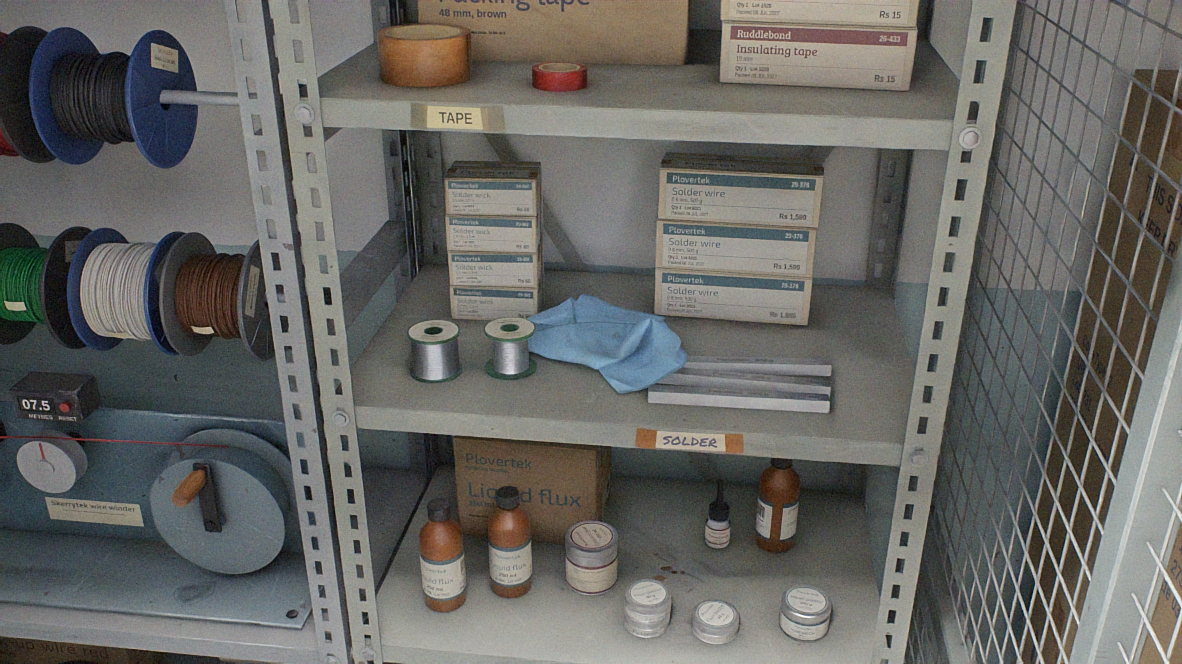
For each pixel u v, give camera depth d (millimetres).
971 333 1586
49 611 1486
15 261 1328
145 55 1183
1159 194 1255
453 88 1119
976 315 1572
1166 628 1147
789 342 1394
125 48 1557
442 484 1734
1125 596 844
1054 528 1560
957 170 1031
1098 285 1439
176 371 1796
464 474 1565
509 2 1210
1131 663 846
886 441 1176
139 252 1309
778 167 1376
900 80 1108
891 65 1104
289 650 1427
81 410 1479
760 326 1437
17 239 1376
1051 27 1385
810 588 1436
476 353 1363
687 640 1410
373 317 1702
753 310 1440
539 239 1439
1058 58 1401
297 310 1192
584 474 1531
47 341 1802
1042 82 1417
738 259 1412
